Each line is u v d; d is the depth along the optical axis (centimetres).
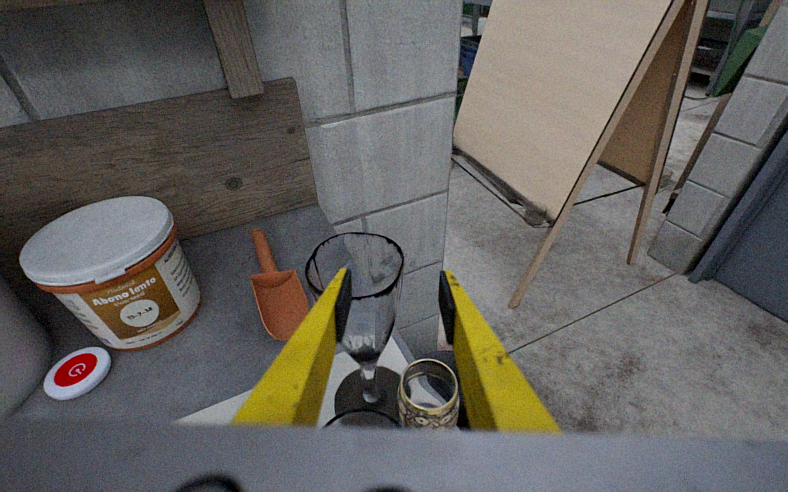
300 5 49.5
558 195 130.3
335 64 55.7
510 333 148.0
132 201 42.9
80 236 38.2
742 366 132.6
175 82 48.5
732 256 154.8
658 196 214.9
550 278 169.7
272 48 51.0
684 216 158.2
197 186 54.0
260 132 53.4
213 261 53.9
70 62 43.2
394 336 42.4
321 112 58.9
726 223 144.9
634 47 104.5
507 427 7.3
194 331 44.3
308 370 9.0
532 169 140.0
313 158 62.7
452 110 68.9
